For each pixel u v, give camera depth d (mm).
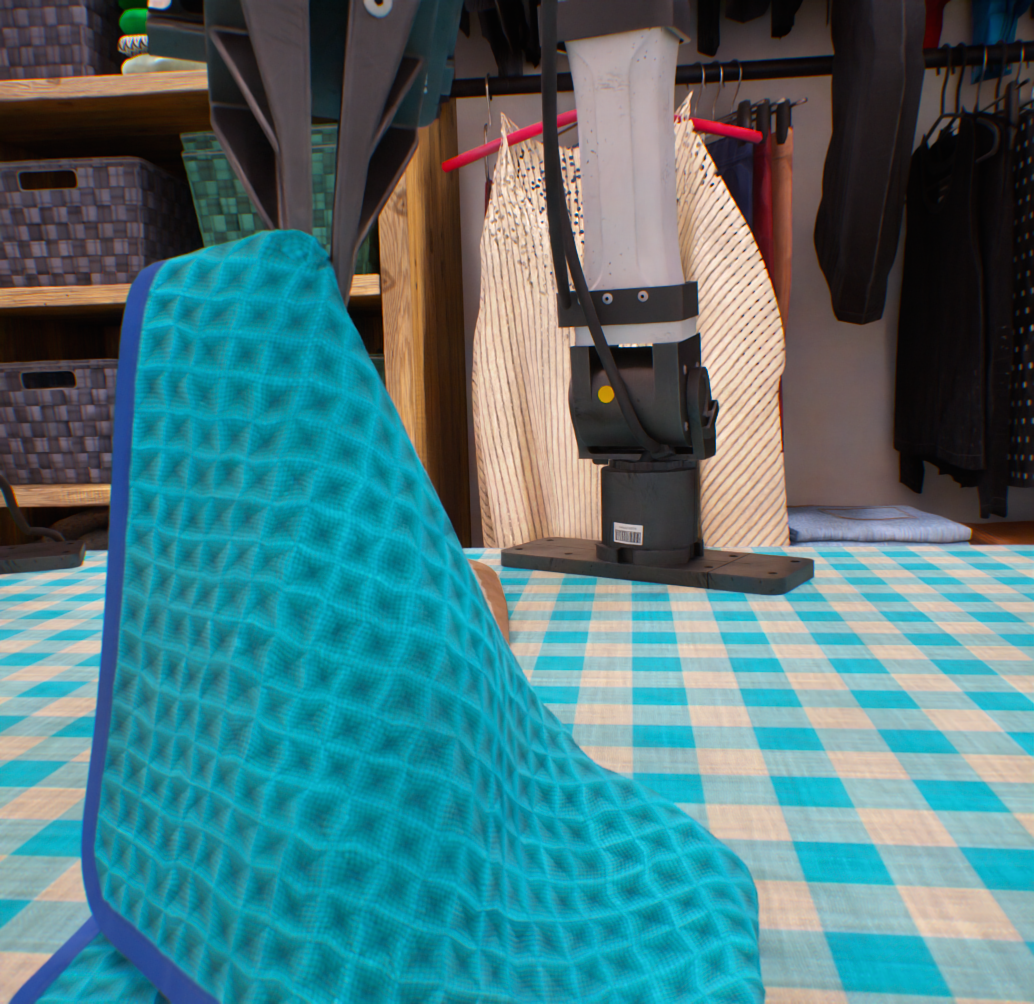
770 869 250
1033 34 1620
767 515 1281
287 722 186
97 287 1346
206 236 1369
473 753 194
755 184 1368
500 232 1289
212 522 204
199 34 251
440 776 185
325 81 259
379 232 1297
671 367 556
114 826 216
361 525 195
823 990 201
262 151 249
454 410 1649
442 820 183
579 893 210
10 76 1350
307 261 207
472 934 182
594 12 525
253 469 201
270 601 194
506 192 1279
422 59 250
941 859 253
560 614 522
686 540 606
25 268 1418
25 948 225
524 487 1319
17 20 1329
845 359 1714
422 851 179
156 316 213
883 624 484
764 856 257
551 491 1280
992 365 1275
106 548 1527
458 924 180
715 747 332
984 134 1305
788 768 313
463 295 1771
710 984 189
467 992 176
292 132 208
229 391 204
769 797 292
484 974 181
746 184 1352
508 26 1519
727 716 361
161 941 196
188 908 191
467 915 182
